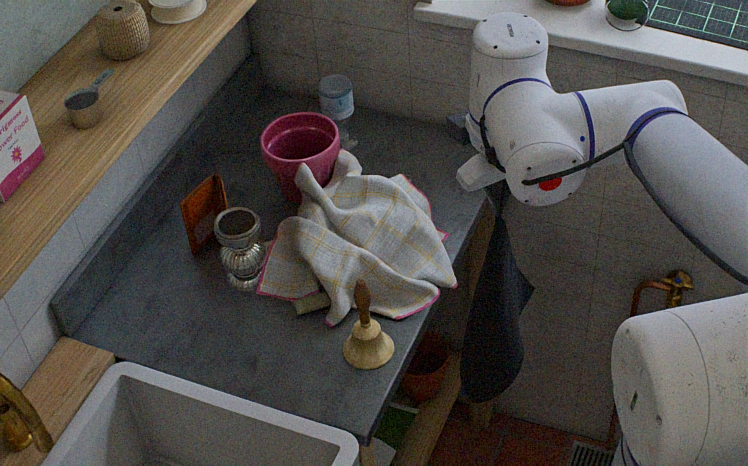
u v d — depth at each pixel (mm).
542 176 1286
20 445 1567
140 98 1446
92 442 1645
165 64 1502
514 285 1762
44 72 1510
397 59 2037
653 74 1836
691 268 2112
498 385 1837
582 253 2202
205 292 1809
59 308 1691
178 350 1719
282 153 1971
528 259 2275
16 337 1620
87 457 1639
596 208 2102
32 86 1486
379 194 1790
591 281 2247
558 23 1854
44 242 1276
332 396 1639
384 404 1635
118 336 1745
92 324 1767
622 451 937
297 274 1809
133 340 1738
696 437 775
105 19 1472
